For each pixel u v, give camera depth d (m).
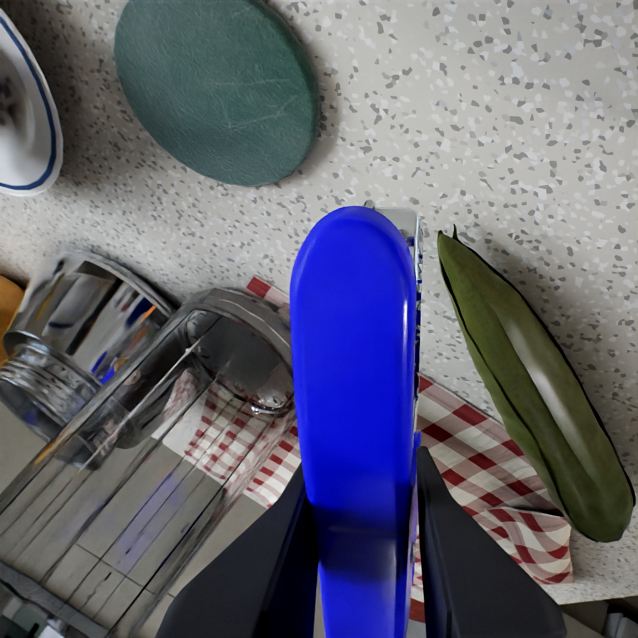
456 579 0.123
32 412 0.387
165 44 0.218
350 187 0.239
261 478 0.499
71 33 0.242
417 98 0.198
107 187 0.310
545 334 0.229
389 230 0.126
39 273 0.363
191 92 0.230
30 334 0.334
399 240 0.127
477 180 0.211
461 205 0.221
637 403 0.251
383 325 0.128
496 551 0.130
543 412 0.231
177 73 0.226
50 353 0.337
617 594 0.387
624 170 0.182
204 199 0.283
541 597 0.114
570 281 0.223
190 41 0.213
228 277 0.318
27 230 0.383
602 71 0.163
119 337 0.340
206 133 0.243
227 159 0.248
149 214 0.310
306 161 0.239
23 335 0.338
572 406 0.232
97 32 0.236
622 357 0.237
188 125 0.244
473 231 0.227
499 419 0.302
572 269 0.218
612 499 0.251
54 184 0.330
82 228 0.350
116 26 0.222
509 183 0.205
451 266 0.219
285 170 0.239
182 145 0.254
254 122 0.228
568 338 0.243
